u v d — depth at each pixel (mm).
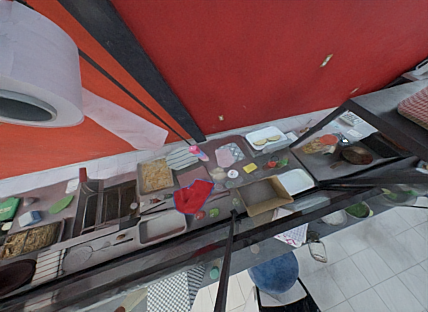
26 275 514
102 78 799
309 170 725
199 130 1610
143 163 787
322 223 535
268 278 644
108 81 826
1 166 1417
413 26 1003
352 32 922
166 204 658
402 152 655
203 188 672
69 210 661
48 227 584
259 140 707
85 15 491
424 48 1286
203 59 842
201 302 1079
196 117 1447
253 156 755
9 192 1669
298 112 1994
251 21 708
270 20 725
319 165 739
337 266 1164
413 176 316
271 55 937
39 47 117
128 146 1692
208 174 722
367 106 346
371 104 349
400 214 1362
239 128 2014
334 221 485
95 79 795
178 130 1619
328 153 734
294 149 803
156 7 570
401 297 1049
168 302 332
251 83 1156
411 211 1372
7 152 1226
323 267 1164
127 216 669
